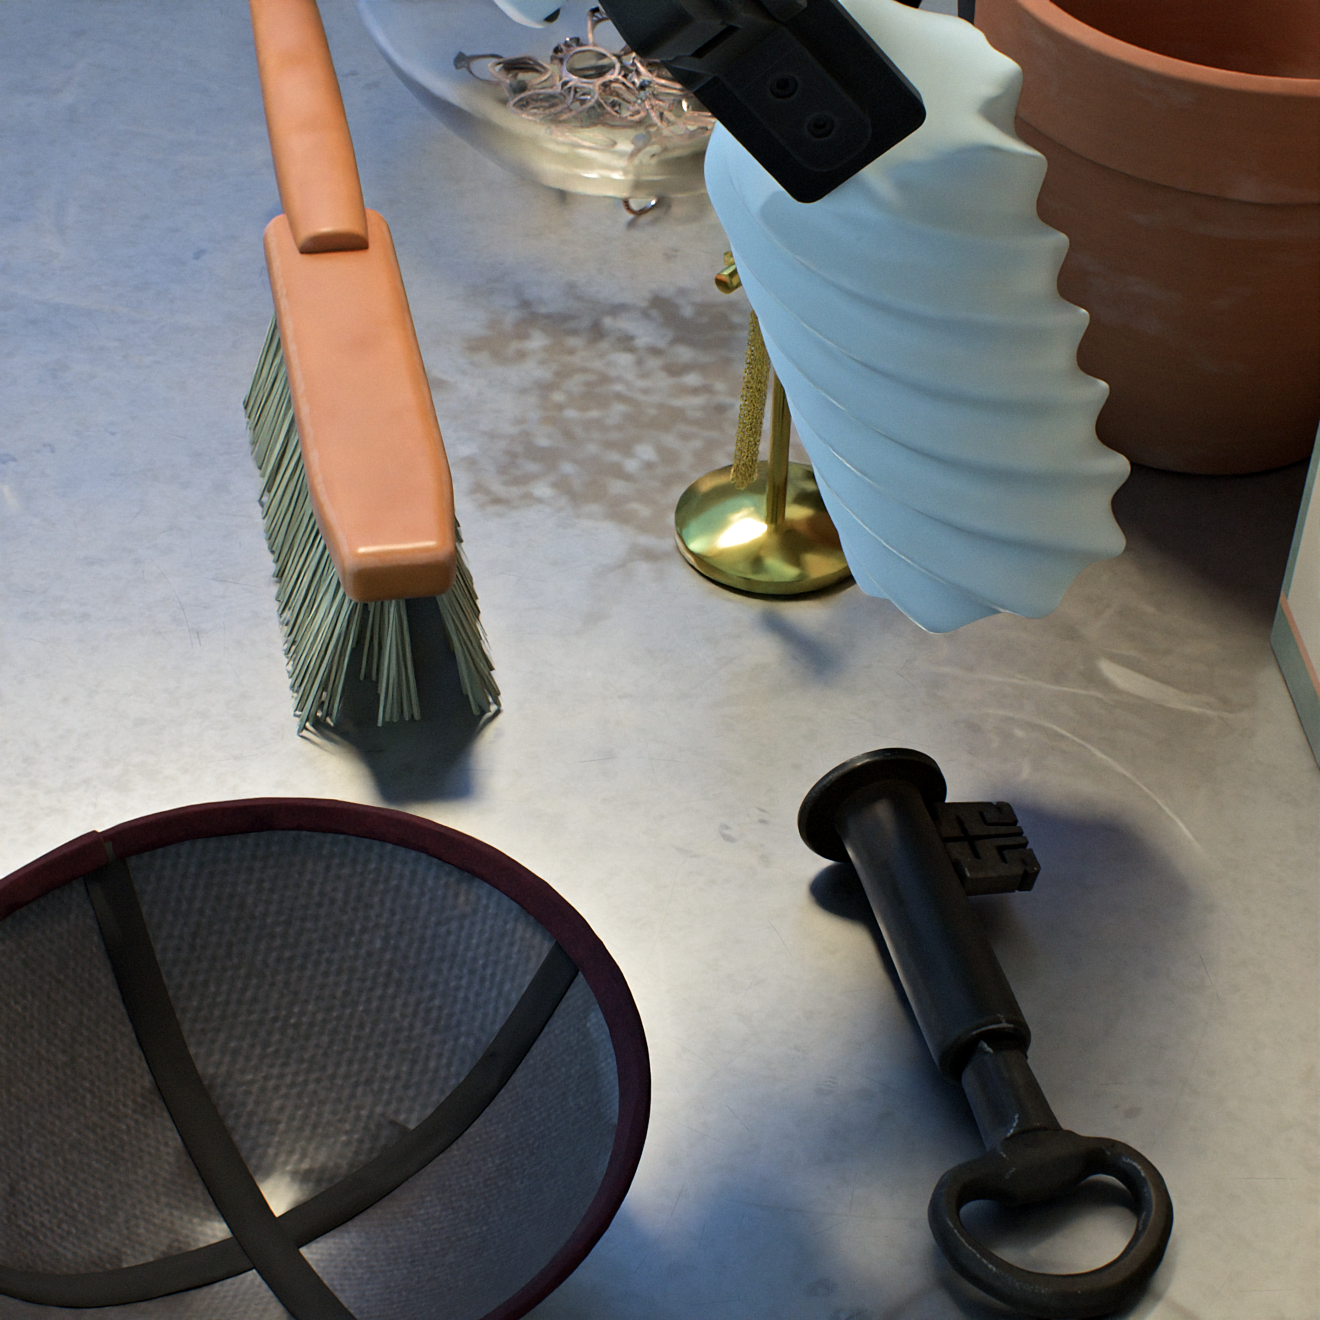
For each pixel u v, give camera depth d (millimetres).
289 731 739
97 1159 614
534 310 891
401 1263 601
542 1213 582
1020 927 695
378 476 723
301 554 769
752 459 768
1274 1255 623
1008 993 651
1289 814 730
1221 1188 636
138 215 924
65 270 898
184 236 916
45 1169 605
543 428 844
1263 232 764
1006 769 739
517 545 802
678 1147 639
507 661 764
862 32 555
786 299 605
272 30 868
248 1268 607
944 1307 609
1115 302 799
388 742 737
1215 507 827
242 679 754
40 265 900
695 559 794
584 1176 579
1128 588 797
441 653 765
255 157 954
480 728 743
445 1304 580
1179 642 780
